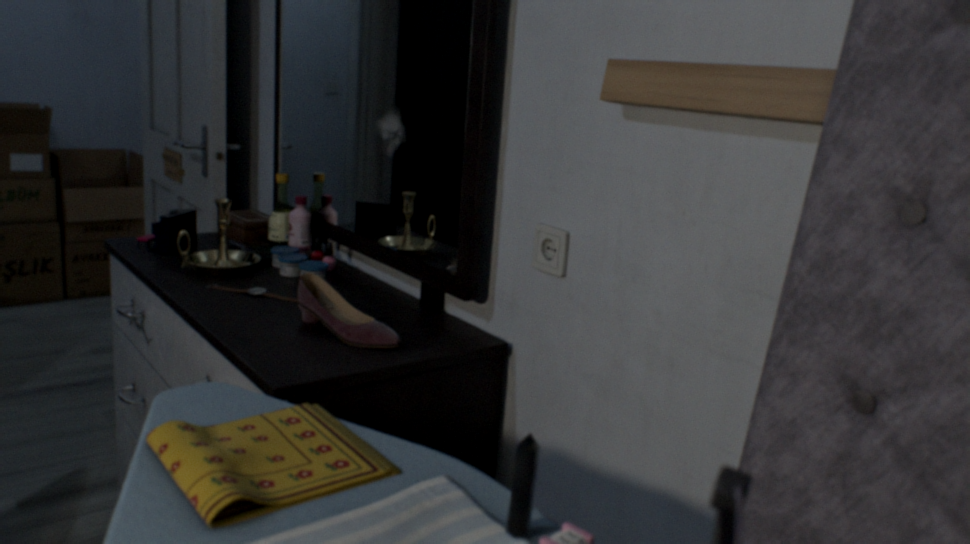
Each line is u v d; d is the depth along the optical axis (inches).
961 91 29.26
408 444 35.05
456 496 30.94
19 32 154.48
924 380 29.65
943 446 28.79
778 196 40.87
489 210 60.24
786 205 40.55
